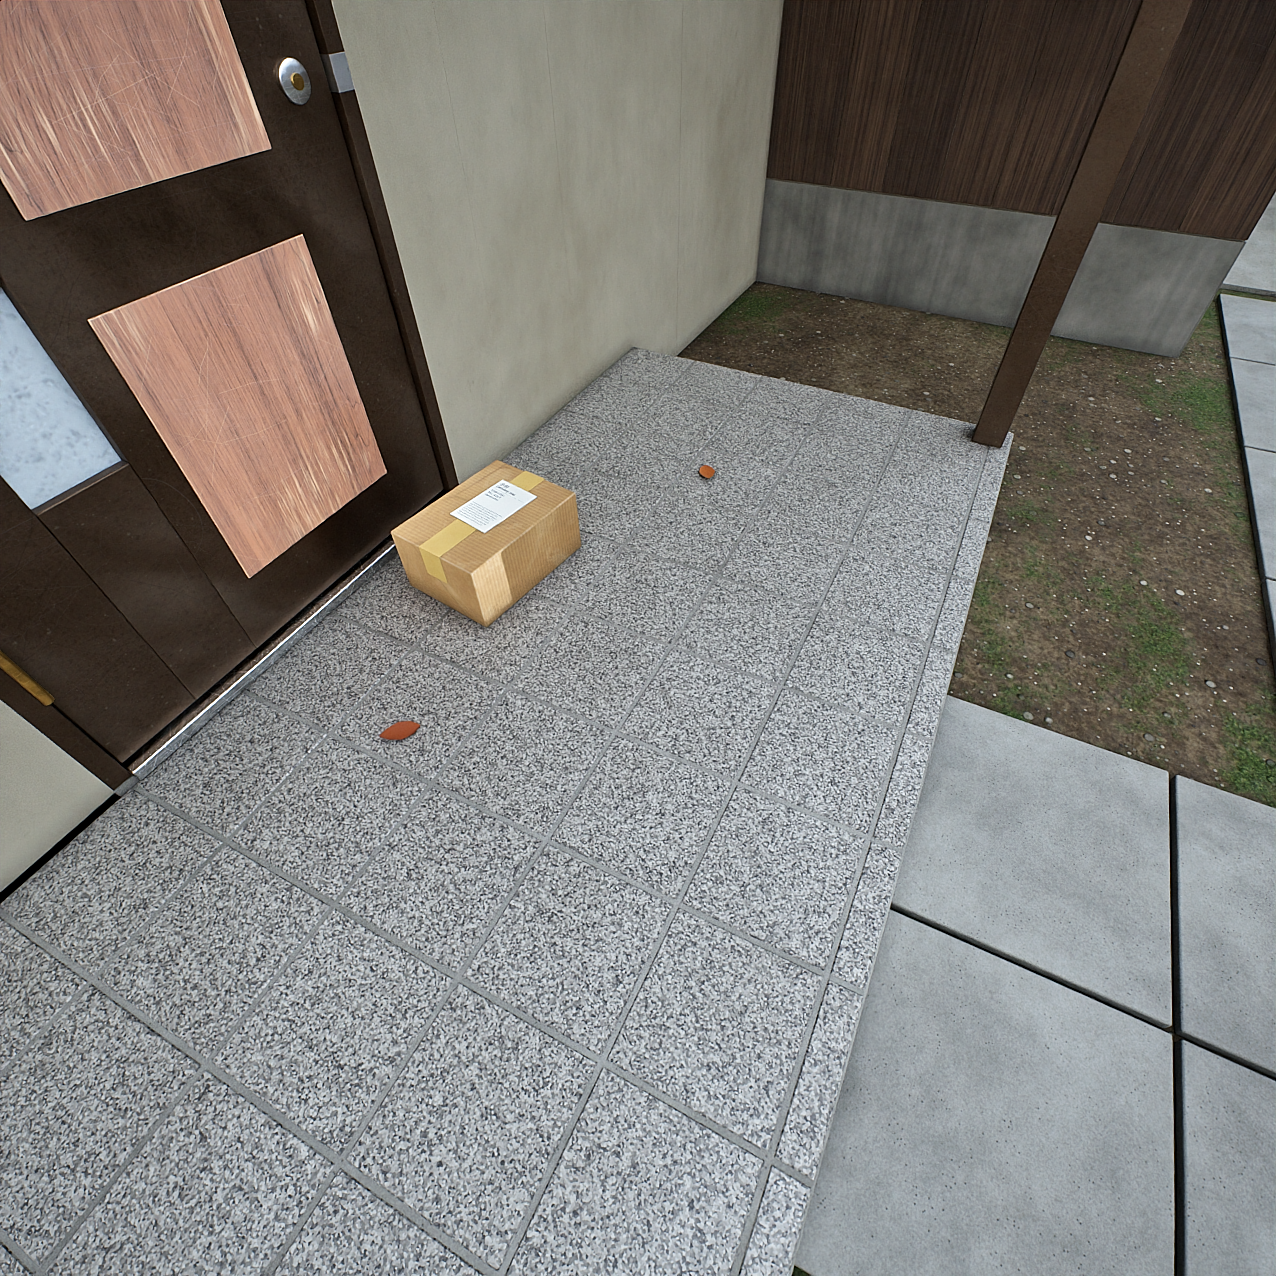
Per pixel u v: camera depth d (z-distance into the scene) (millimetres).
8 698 803
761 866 902
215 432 929
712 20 1715
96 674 898
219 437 937
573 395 1730
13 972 814
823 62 2103
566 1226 659
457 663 1138
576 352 1673
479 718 1062
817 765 1005
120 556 875
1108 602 1455
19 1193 674
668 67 1609
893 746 1027
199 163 801
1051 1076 859
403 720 1060
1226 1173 794
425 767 1003
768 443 1585
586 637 1176
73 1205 669
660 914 860
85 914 860
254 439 985
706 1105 724
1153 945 965
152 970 815
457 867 901
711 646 1162
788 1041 764
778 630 1186
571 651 1155
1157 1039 887
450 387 1311
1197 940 970
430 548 1134
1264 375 2105
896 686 1104
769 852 915
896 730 1046
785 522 1387
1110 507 1679
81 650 871
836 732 1044
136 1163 692
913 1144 813
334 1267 640
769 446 1576
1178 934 979
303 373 1021
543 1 1187
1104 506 1682
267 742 1033
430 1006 789
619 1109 722
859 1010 788
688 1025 776
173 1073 744
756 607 1224
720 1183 681
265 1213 666
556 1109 722
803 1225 662
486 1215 664
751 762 1009
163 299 816
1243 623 1414
